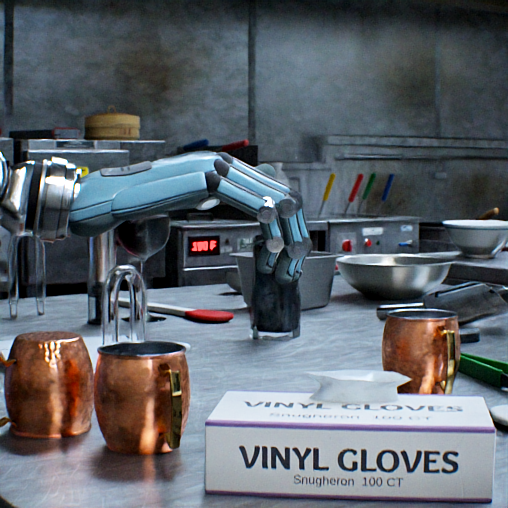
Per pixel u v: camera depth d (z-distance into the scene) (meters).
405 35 5.500
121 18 4.554
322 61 5.197
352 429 0.840
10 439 1.022
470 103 5.807
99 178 0.801
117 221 0.797
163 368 0.960
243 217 4.244
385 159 5.357
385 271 2.031
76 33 4.437
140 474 0.913
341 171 5.198
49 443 1.011
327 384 0.930
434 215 5.579
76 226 0.793
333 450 0.843
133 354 1.040
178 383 0.946
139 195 0.787
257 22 4.962
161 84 4.690
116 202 0.788
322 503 0.836
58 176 0.786
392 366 1.208
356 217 4.760
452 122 5.734
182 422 0.986
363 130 5.374
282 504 0.834
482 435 0.827
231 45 4.887
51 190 0.781
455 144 5.582
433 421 0.852
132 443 0.967
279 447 0.848
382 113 5.440
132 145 3.792
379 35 5.398
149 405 0.958
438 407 0.902
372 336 1.659
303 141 5.161
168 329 1.723
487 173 5.794
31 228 0.803
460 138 5.642
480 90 5.847
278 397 0.944
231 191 0.794
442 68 5.668
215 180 0.789
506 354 1.495
